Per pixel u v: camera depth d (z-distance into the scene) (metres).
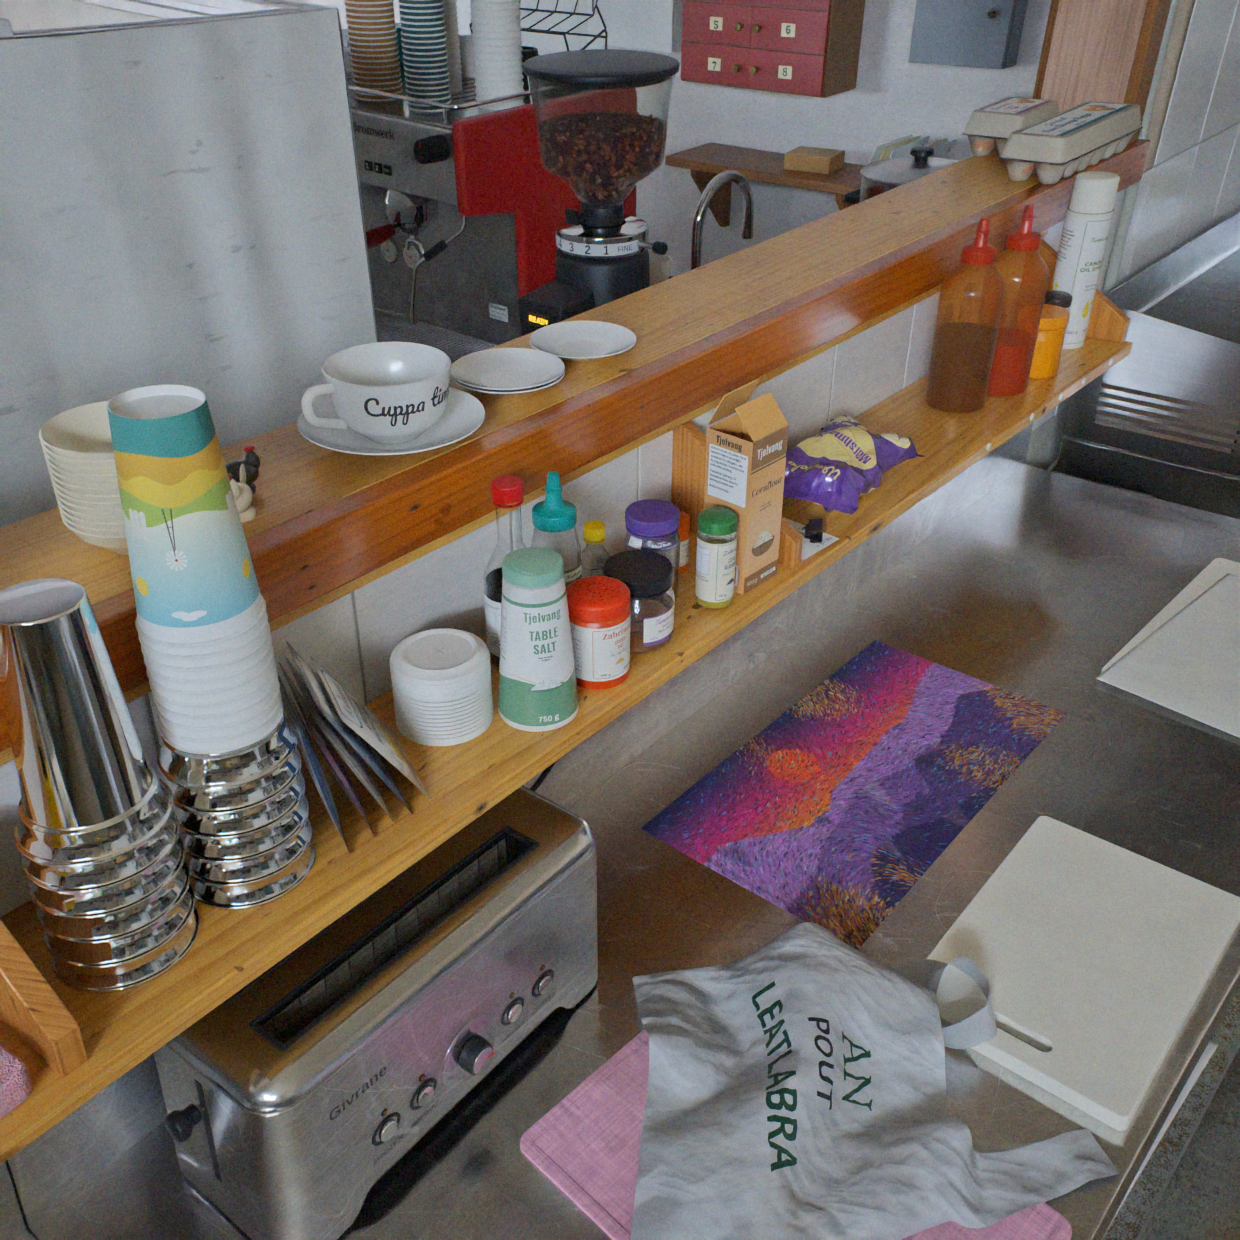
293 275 1.760
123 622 0.994
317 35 1.673
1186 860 1.477
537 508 1.298
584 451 1.365
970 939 1.346
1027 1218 1.106
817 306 1.640
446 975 1.088
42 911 0.958
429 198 2.349
